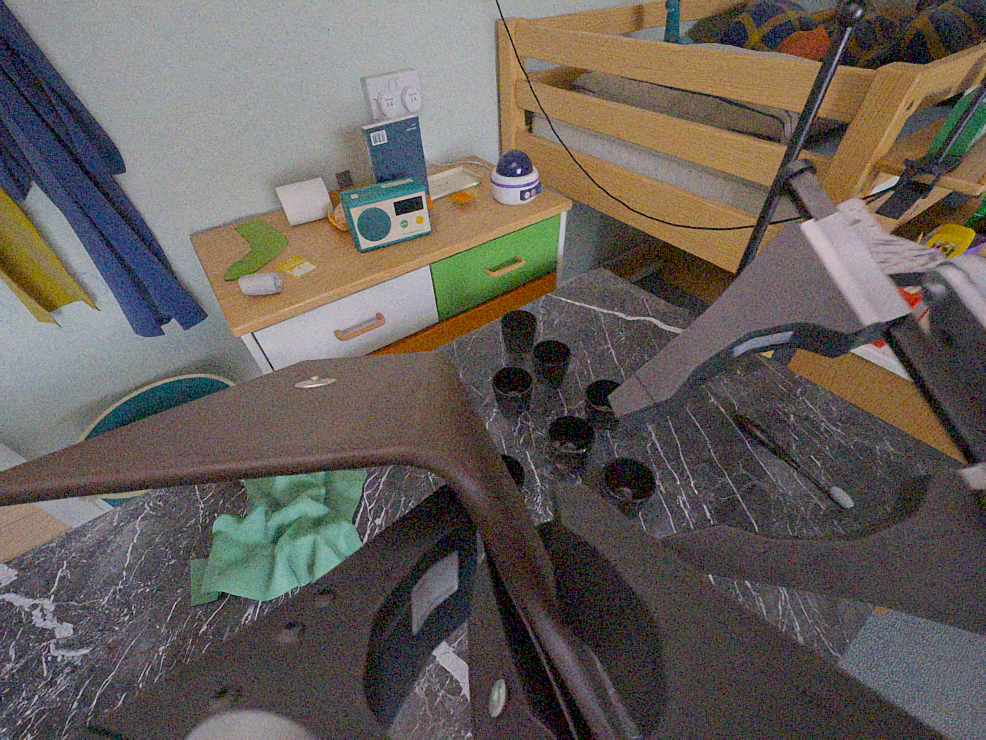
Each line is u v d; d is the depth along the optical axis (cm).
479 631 24.3
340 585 7.6
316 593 7.2
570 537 9.5
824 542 11.9
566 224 177.7
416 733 43.6
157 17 81.0
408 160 96.9
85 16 76.0
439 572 9.1
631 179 104.0
